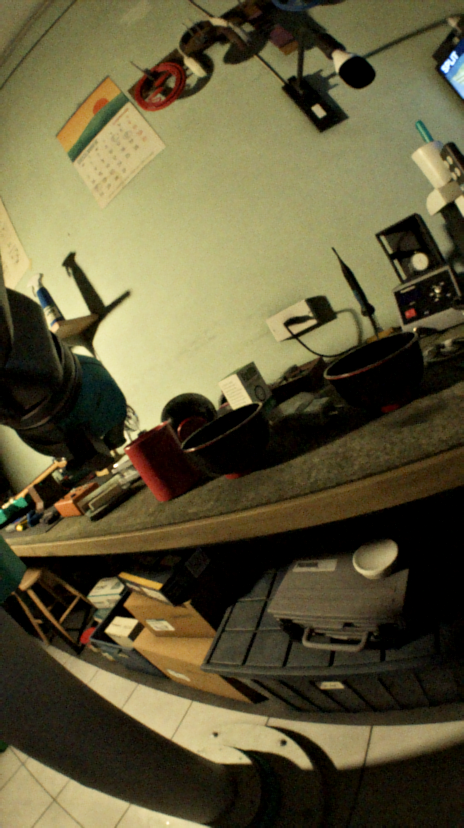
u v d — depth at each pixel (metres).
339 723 0.540
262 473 0.373
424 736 0.393
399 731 0.440
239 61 0.535
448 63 0.326
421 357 0.296
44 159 0.866
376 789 0.324
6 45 0.629
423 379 0.354
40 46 0.636
